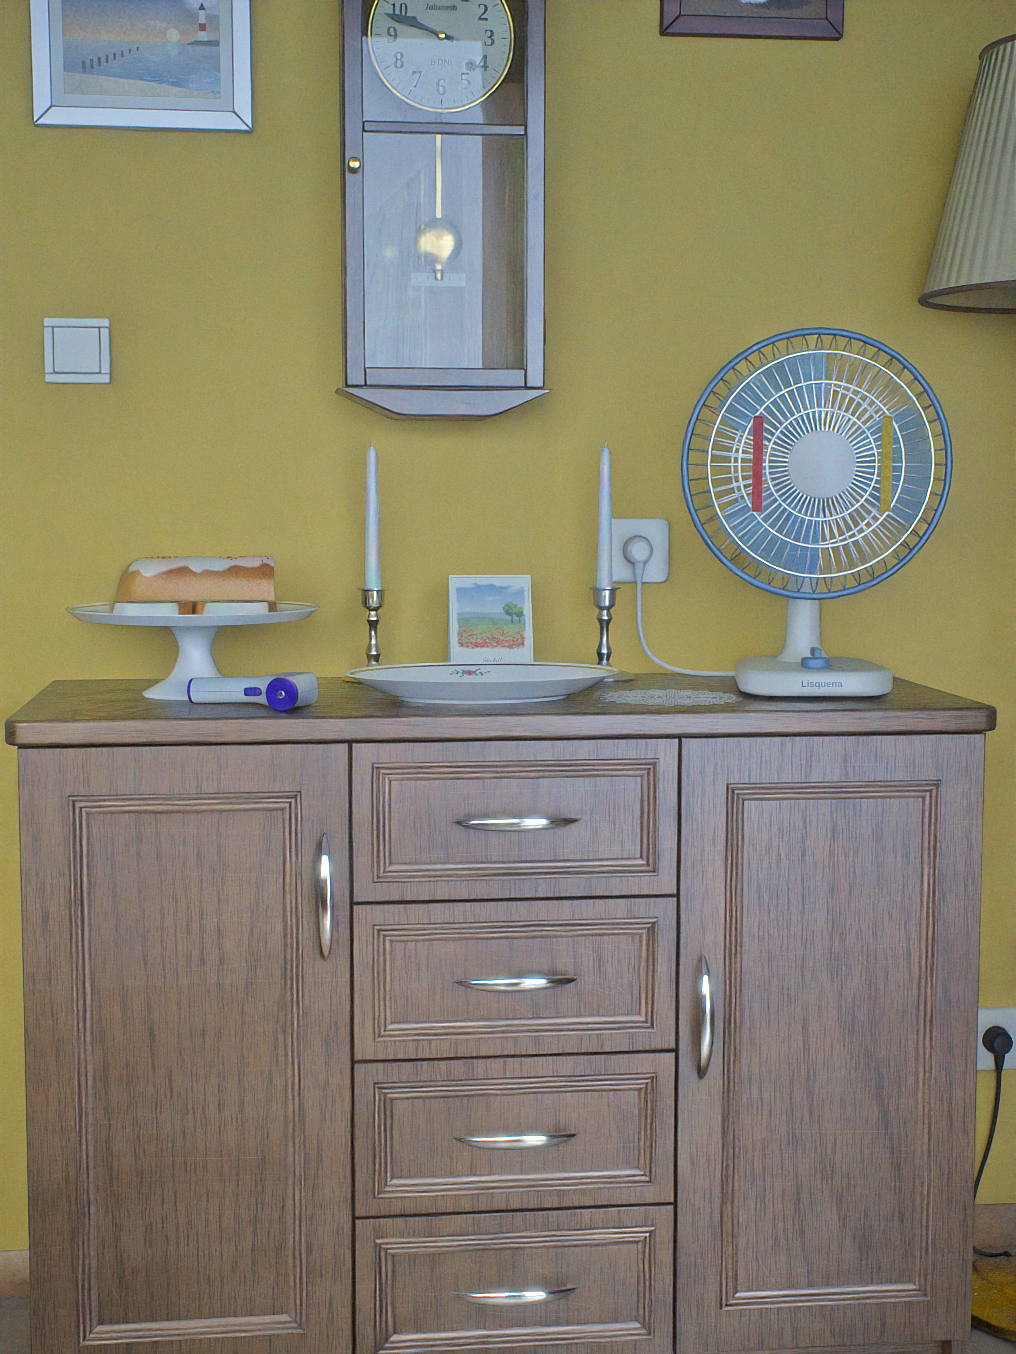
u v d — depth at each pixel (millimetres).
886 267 2464
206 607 2131
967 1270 2162
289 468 2396
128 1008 2012
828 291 2458
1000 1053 2559
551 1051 2074
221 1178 2044
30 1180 2018
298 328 2380
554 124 2392
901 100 2444
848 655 2513
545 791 2043
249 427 2385
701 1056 2072
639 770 2051
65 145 2322
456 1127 2070
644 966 2074
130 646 2395
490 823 2012
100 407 2360
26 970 1994
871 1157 2134
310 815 2014
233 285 2364
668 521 2464
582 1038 2077
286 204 2362
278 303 2373
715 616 2485
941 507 2193
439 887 2040
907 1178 2142
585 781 2047
